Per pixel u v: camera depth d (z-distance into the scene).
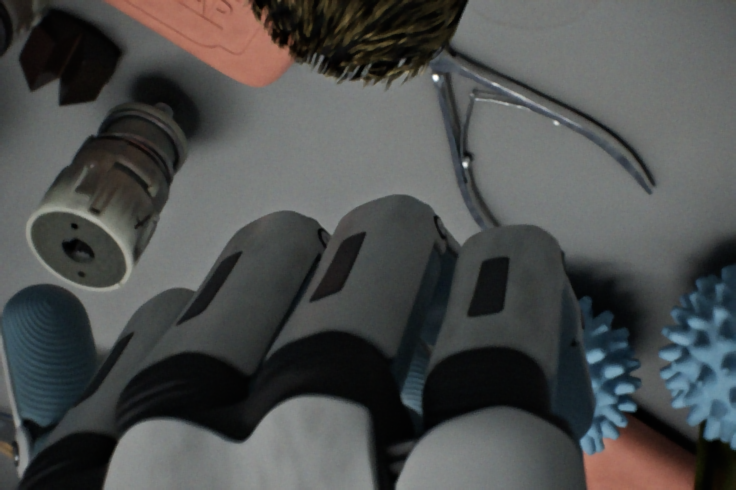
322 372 0.141
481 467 0.129
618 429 0.522
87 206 0.418
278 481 0.138
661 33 0.401
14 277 0.595
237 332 0.162
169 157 0.463
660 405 0.533
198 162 0.503
